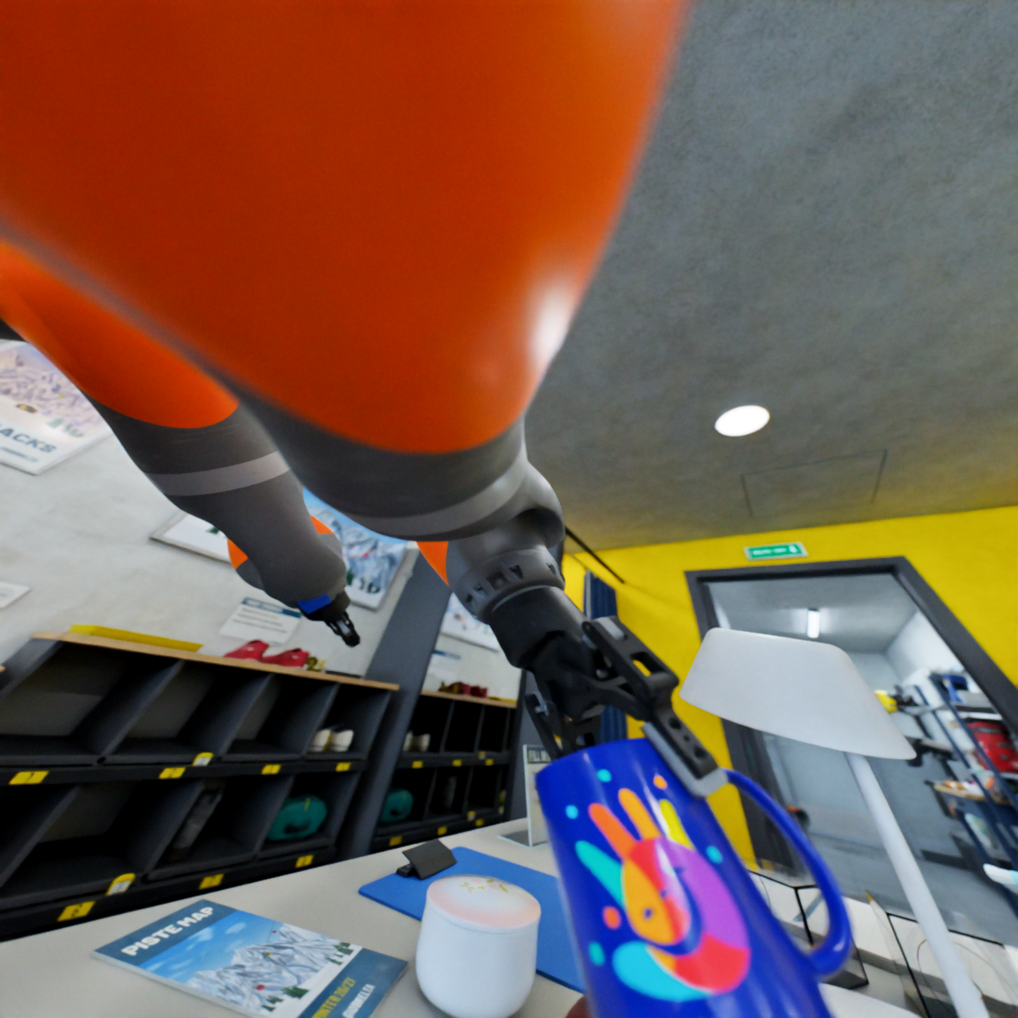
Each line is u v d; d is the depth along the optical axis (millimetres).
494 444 139
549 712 242
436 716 1498
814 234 1008
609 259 1124
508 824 661
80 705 1094
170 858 955
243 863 1057
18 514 1130
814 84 782
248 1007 224
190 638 1375
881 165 876
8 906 736
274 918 314
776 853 1487
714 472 1962
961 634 1643
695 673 410
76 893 804
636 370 1461
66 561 1181
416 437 97
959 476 1765
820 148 863
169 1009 219
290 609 1702
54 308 216
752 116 832
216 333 55
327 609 560
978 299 1098
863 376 1365
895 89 774
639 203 995
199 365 70
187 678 1312
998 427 1491
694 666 423
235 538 387
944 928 234
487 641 1655
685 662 2106
